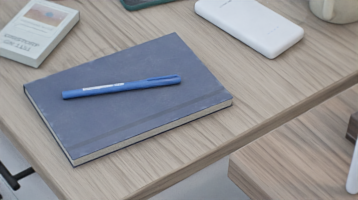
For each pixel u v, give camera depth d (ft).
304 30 3.801
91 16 3.836
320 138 2.612
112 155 3.249
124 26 3.792
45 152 3.252
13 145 3.682
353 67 3.634
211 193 3.550
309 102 3.522
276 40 3.665
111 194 3.114
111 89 3.403
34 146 3.272
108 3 3.905
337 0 3.741
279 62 3.646
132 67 3.534
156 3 3.887
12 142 3.378
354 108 2.708
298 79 3.573
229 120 3.395
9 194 4.073
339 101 2.729
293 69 3.616
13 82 3.521
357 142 2.324
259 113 3.426
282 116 3.454
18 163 3.734
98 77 3.486
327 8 3.653
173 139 3.315
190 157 3.251
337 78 3.583
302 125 2.650
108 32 3.760
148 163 3.224
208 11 3.798
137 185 3.147
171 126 3.345
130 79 3.482
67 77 3.482
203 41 3.732
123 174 3.183
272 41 3.660
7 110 3.405
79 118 3.319
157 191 3.211
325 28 3.814
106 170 3.195
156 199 3.317
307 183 2.484
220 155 3.337
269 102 3.472
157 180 3.172
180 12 3.871
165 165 3.219
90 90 3.389
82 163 3.212
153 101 3.395
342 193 2.460
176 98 3.410
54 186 3.173
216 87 3.460
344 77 3.591
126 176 3.177
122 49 3.682
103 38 3.730
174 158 3.245
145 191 3.161
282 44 3.652
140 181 3.161
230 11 3.799
